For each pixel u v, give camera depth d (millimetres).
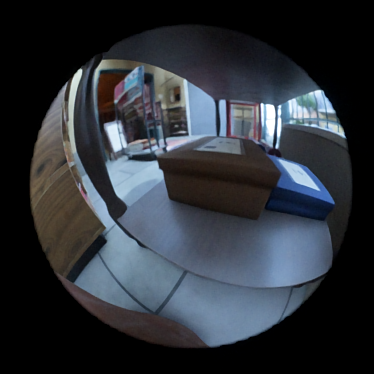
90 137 96
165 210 205
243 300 119
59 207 99
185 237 151
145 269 230
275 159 256
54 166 74
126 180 767
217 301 138
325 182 131
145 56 80
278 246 103
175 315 101
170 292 171
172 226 170
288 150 518
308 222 108
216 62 149
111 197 172
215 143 243
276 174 101
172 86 2278
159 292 167
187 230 162
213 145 221
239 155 153
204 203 192
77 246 141
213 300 143
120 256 253
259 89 292
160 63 141
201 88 437
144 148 1115
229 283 81
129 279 186
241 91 405
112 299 90
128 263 237
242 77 224
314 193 98
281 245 102
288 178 155
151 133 3060
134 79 530
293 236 104
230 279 86
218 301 137
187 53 103
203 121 2882
